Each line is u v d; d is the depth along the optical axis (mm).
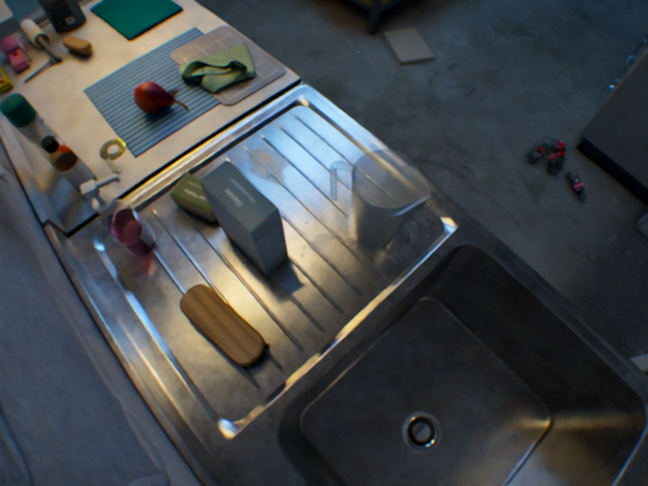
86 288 548
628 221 1689
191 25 916
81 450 279
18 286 378
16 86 835
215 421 521
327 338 580
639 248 1625
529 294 615
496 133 1917
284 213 677
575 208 1719
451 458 738
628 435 530
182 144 739
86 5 984
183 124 762
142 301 604
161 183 699
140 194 688
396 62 2151
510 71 2141
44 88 826
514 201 1732
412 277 617
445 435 758
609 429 582
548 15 2442
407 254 642
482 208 1714
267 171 714
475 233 653
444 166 1817
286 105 785
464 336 851
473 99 2025
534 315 637
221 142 741
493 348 822
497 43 2261
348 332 578
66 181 702
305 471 520
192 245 649
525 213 1704
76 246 641
